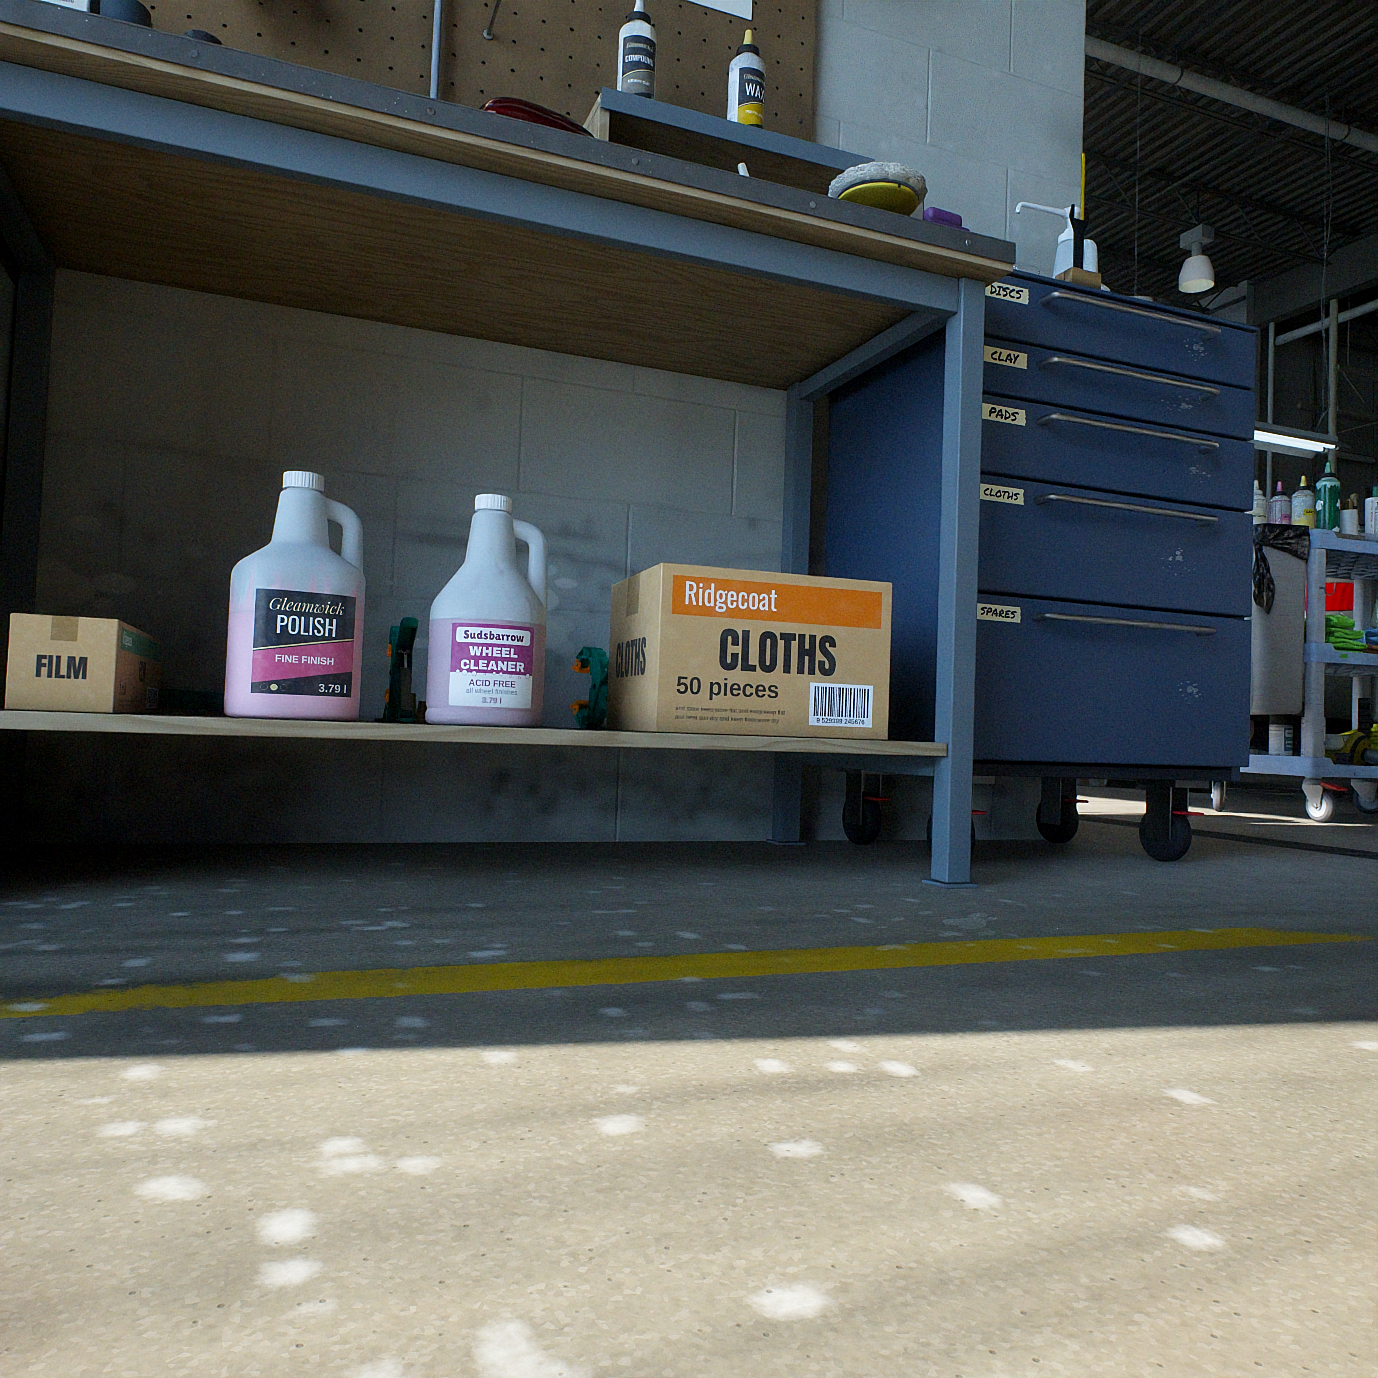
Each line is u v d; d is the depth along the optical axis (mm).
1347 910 1387
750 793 1986
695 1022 746
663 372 1942
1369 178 10733
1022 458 1653
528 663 1305
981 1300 391
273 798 1679
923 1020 773
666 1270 404
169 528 1633
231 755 1658
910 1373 344
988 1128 564
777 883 1442
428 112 1175
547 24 1848
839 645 1440
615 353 1856
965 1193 482
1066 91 2307
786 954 985
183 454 1643
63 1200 443
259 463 1683
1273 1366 356
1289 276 12641
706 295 1593
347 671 1227
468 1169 488
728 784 1970
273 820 1678
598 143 1249
